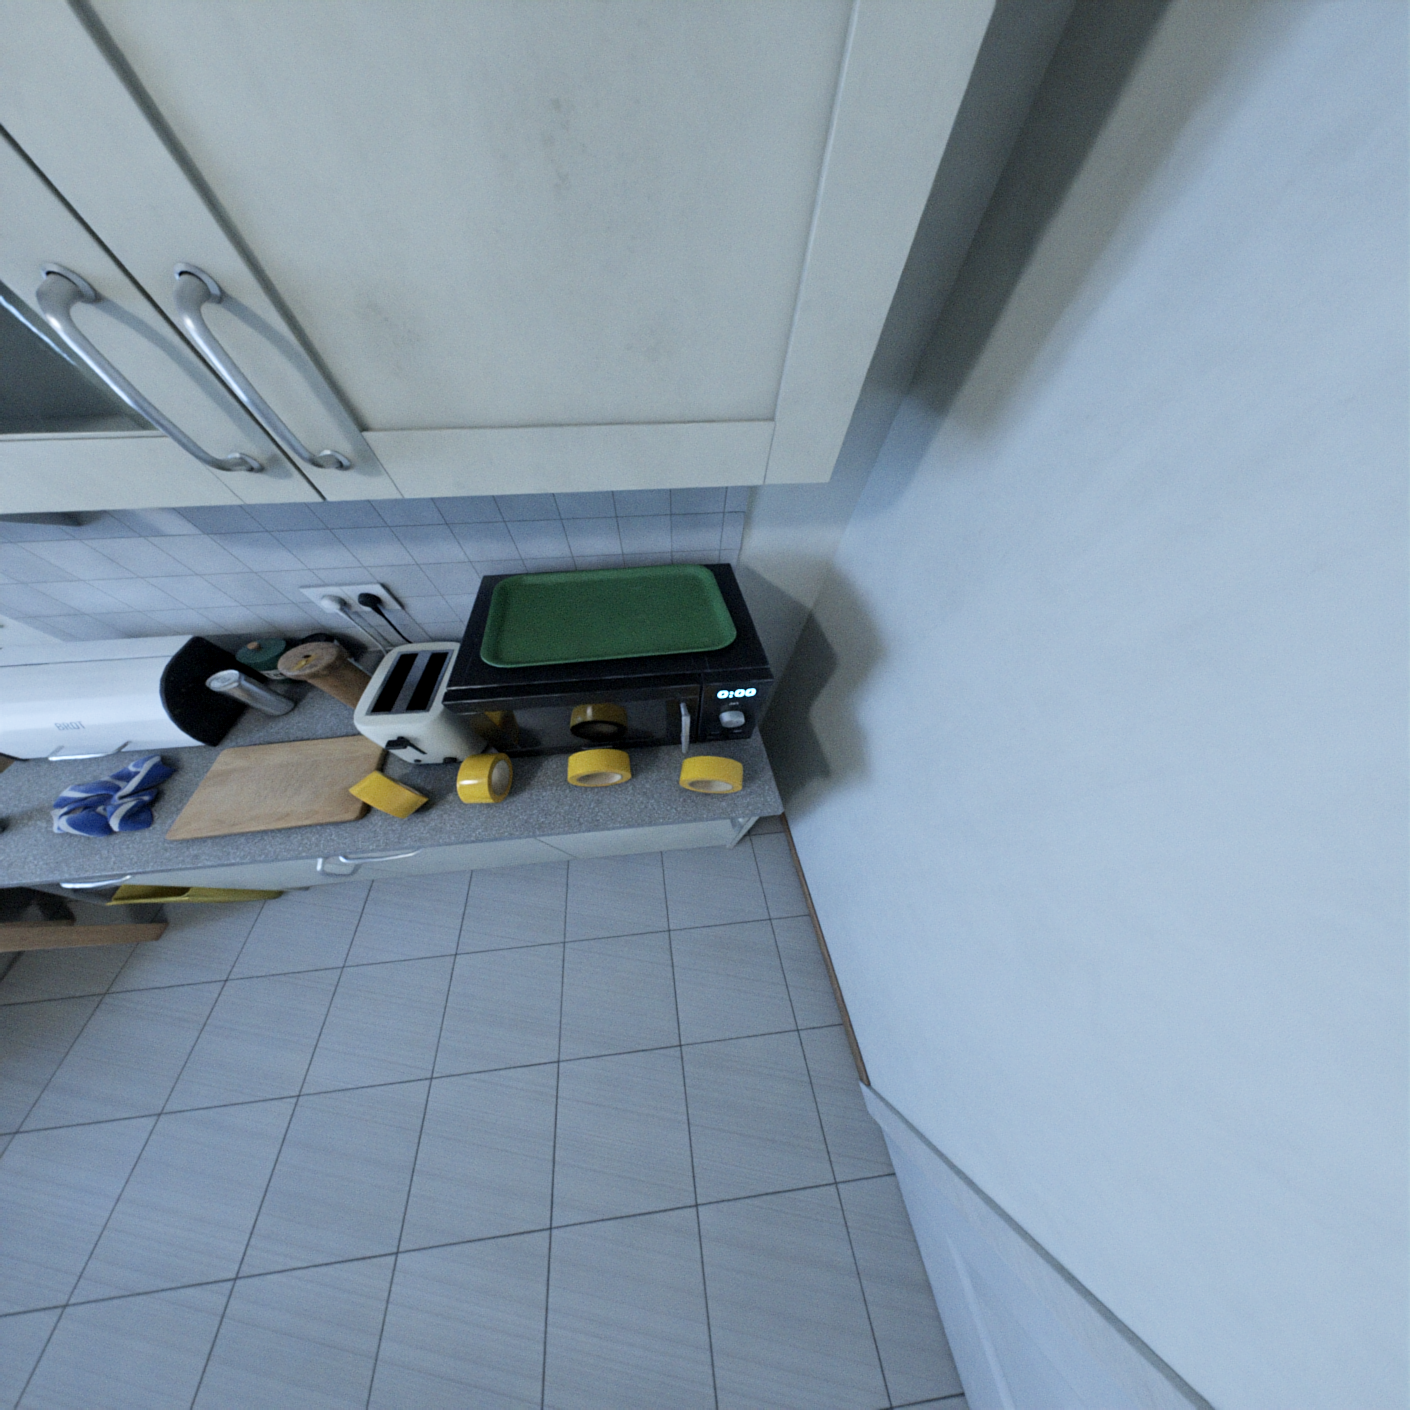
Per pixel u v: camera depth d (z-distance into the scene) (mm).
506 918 1375
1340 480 255
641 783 801
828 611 990
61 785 793
